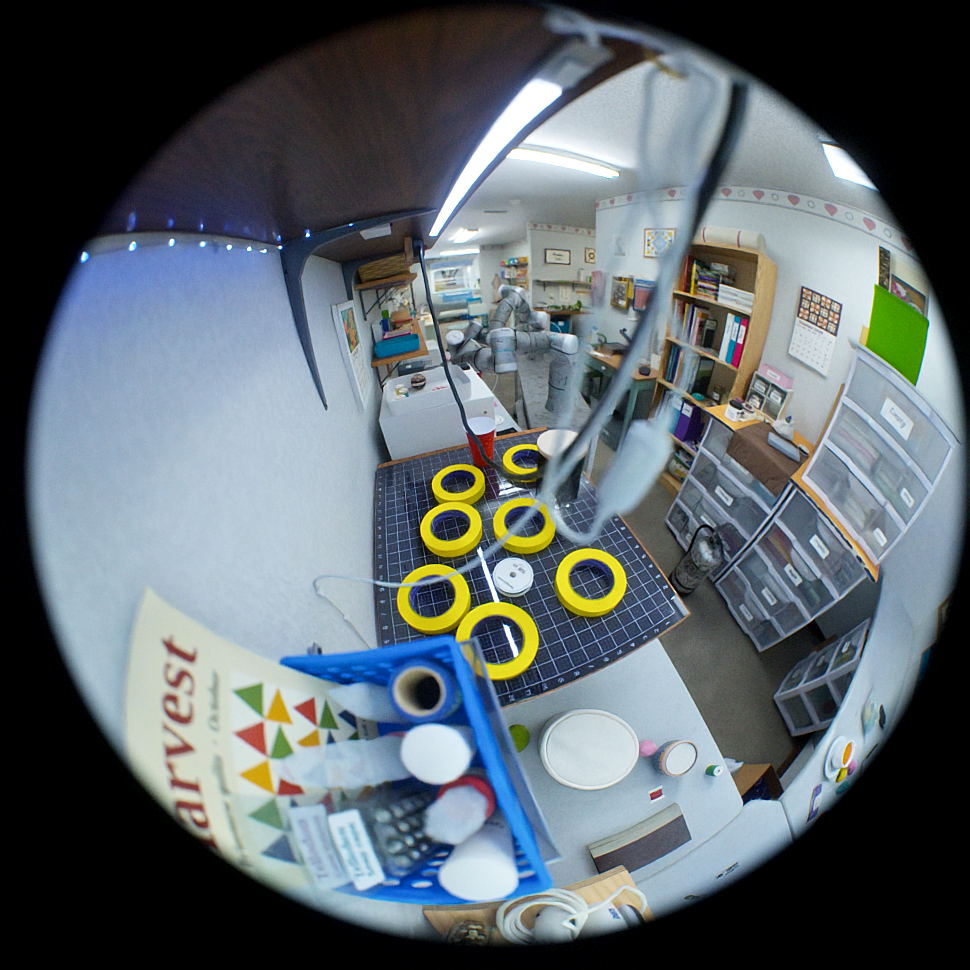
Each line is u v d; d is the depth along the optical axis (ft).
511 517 1.833
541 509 1.773
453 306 27.889
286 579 0.680
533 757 1.160
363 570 1.438
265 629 0.483
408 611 1.266
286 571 0.696
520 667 1.034
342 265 1.867
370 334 3.305
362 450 2.095
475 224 9.912
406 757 0.312
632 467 0.293
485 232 12.212
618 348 6.834
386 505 1.974
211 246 0.292
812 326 1.985
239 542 0.503
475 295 25.064
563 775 0.890
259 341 0.697
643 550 1.541
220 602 0.359
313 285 1.226
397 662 0.537
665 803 0.620
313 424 1.194
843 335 1.422
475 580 1.486
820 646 1.881
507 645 1.186
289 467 0.888
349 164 0.311
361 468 1.961
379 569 1.547
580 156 2.775
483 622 1.265
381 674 0.592
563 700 1.484
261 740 0.199
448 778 0.284
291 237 0.674
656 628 1.147
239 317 0.546
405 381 2.793
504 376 12.444
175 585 0.240
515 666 1.040
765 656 2.607
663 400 5.783
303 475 1.000
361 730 0.493
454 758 0.320
